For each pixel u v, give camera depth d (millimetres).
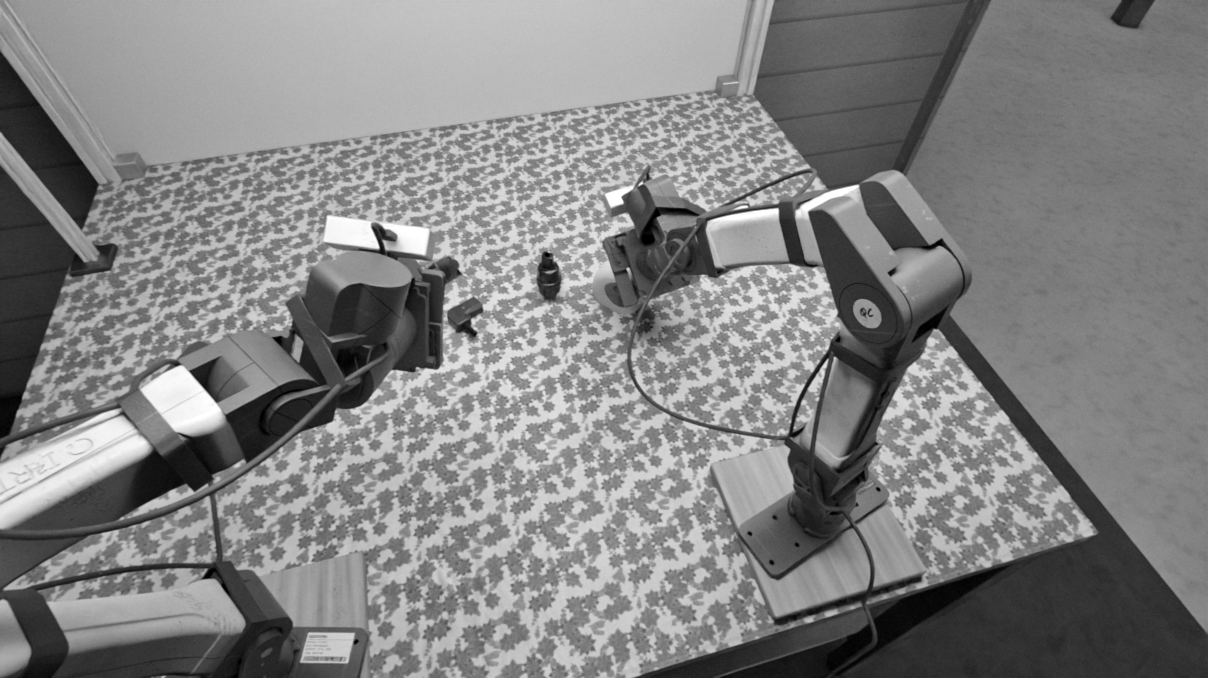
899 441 879
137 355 948
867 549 687
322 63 1180
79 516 376
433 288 601
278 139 1269
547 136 1328
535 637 710
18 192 1492
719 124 1369
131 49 1079
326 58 1176
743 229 619
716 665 1304
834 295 525
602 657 699
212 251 1092
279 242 1109
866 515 790
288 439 394
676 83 1417
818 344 986
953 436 885
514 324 1000
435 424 882
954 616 1601
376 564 758
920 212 512
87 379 919
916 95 1987
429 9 1159
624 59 1339
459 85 1285
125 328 980
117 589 735
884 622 1229
